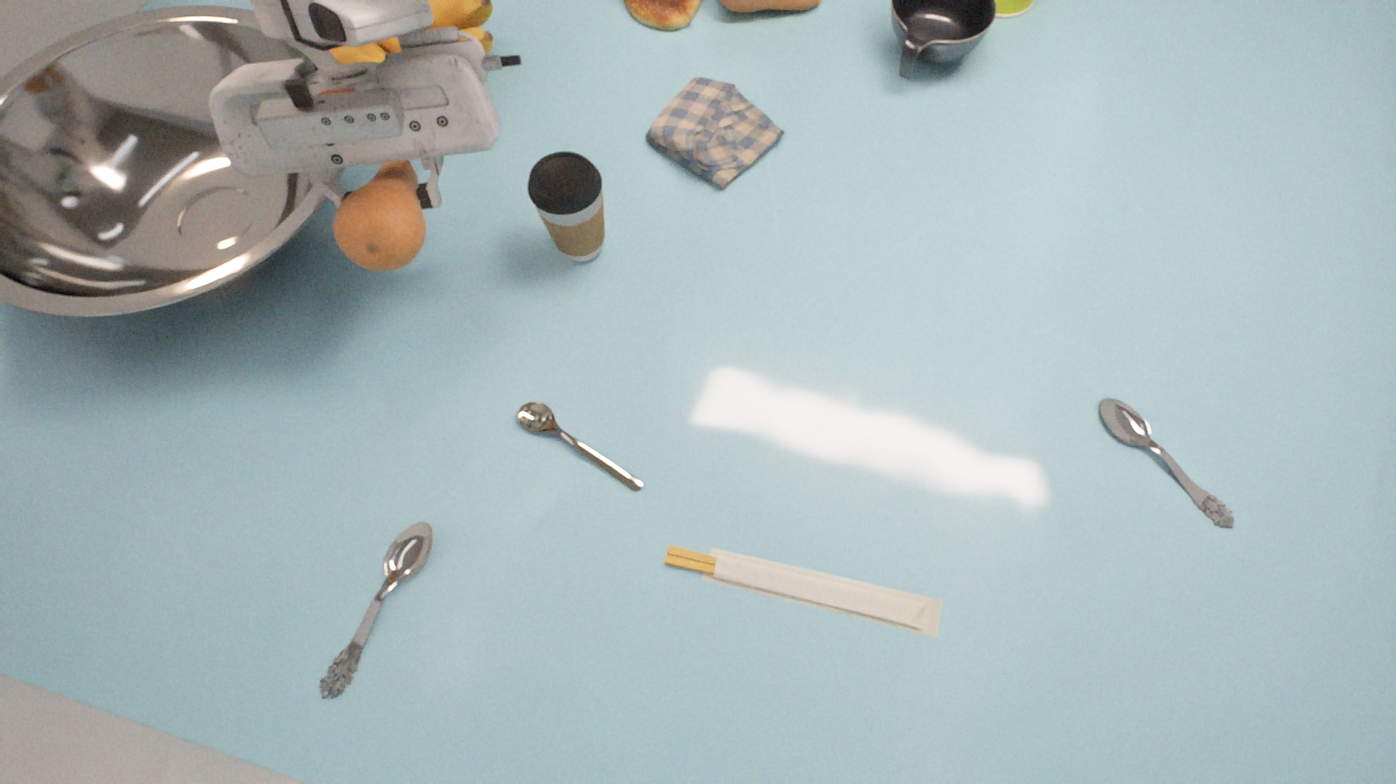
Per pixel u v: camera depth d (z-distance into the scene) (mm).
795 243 819
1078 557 687
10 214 733
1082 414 744
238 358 751
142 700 624
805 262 810
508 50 926
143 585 661
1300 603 674
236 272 666
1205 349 776
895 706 633
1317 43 958
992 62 934
